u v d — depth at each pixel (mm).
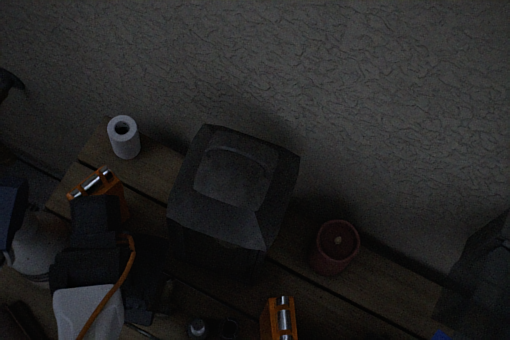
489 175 758
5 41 1119
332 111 802
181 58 869
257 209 778
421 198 889
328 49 695
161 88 982
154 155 1090
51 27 980
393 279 1050
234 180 777
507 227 779
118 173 1074
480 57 594
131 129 1021
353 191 973
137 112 1112
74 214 791
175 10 773
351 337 1014
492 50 579
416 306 1038
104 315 661
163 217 1055
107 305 668
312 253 998
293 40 711
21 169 1835
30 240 843
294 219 1071
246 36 748
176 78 928
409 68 657
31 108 1380
